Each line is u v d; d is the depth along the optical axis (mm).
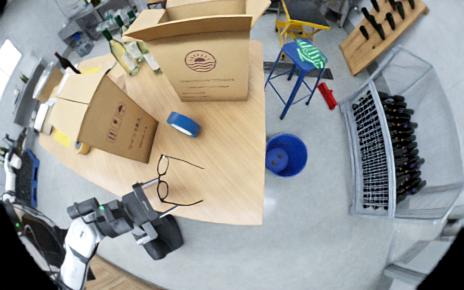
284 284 707
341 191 1120
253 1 322
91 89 249
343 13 1864
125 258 764
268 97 1600
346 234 893
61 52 2188
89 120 235
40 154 1169
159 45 327
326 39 2071
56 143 495
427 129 701
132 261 764
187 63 396
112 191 424
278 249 923
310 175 1227
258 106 582
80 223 128
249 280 765
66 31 1877
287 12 1323
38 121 445
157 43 320
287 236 979
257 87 620
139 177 461
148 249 654
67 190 1014
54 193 920
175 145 520
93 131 248
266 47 1945
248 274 803
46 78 798
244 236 1004
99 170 458
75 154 479
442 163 413
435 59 540
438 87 550
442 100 503
